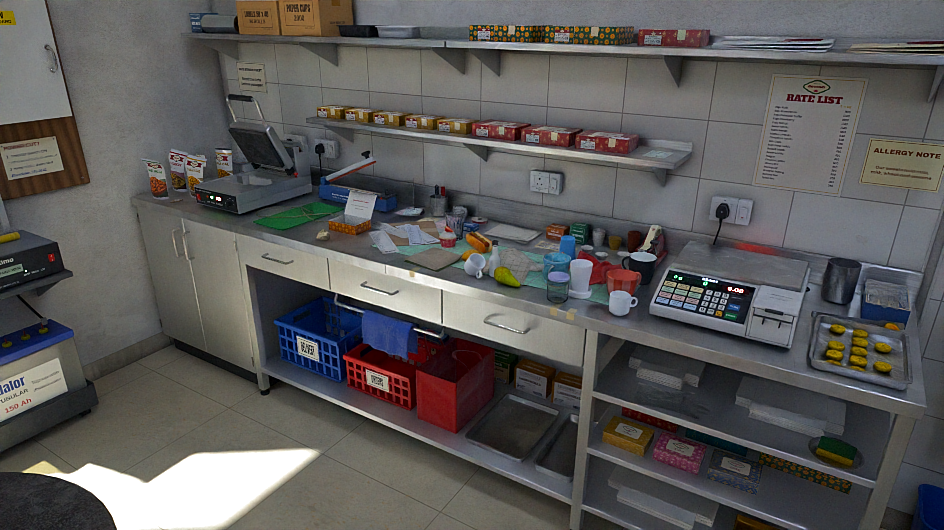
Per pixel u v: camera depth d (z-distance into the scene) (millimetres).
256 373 2998
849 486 1790
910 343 1667
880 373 1519
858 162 1868
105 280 2999
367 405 2602
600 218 2369
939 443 2000
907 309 1725
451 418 2407
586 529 2184
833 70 1826
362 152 2936
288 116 3126
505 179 2558
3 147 2504
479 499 2317
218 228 2688
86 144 2794
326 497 2324
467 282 2034
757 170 2026
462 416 2438
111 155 2899
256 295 2763
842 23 1782
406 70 2646
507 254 2266
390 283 2226
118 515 2237
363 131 2889
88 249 2898
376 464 2495
